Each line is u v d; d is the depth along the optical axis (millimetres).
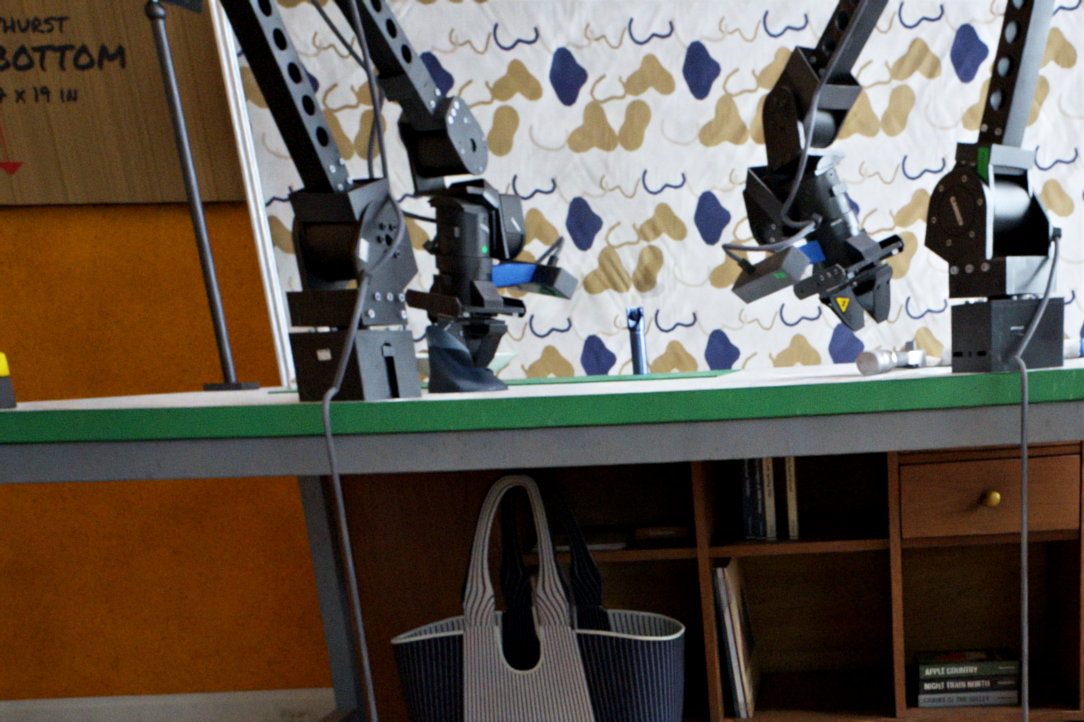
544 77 2258
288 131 1285
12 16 2739
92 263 2889
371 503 2560
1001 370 1312
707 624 2607
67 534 3047
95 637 3111
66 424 1328
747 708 2706
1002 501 2528
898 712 2649
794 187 1419
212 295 2062
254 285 2891
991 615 3039
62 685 3144
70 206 2859
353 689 2503
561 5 2230
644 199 2305
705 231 2317
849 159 2282
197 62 2750
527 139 2284
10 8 2735
